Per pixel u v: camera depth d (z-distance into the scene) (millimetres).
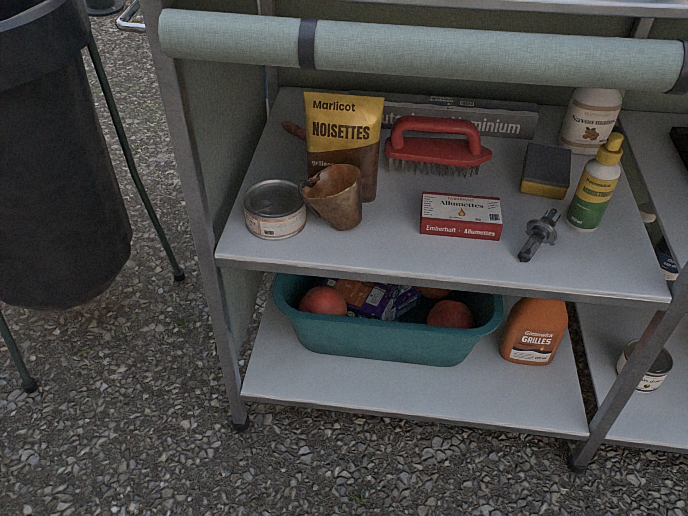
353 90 1001
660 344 787
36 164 901
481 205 814
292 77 1089
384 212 839
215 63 790
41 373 1166
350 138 776
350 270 765
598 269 765
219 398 1131
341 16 1002
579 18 961
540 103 1067
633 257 782
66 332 1239
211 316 861
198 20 520
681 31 958
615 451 1070
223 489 1005
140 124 1819
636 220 836
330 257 771
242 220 821
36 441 1064
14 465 1032
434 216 795
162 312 1282
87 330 1244
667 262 1083
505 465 1046
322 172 807
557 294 751
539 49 498
